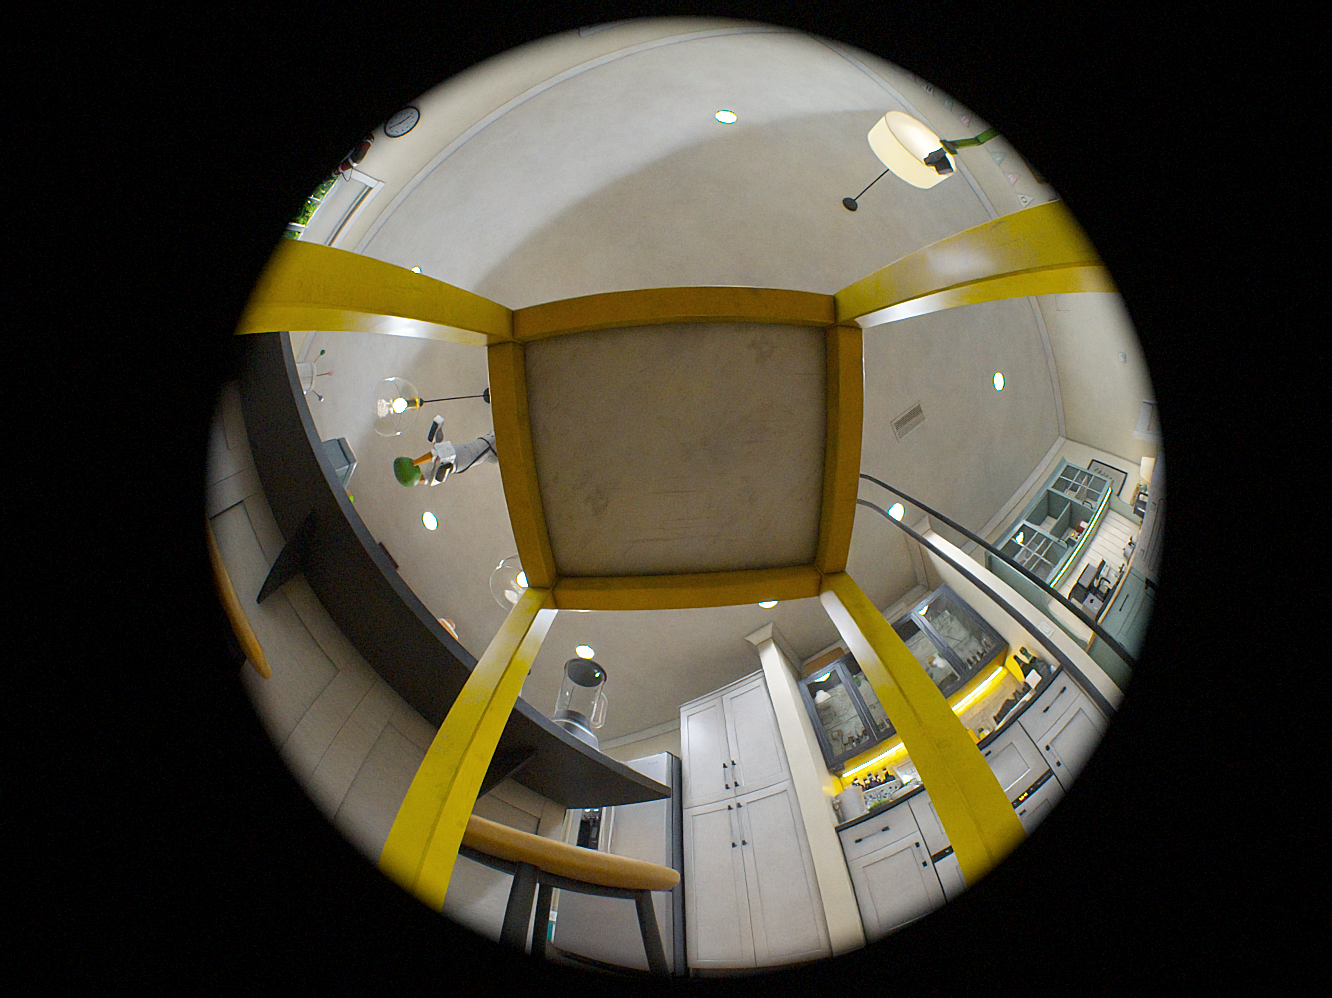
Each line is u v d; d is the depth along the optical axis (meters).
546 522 0.321
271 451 0.254
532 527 0.291
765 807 1.239
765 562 0.342
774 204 1.480
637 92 1.041
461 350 1.729
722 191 1.451
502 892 0.231
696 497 0.316
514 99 0.871
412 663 0.396
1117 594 0.551
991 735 0.756
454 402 1.842
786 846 0.944
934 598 1.962
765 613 2.432
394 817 0.211
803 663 2.628
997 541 1.801
